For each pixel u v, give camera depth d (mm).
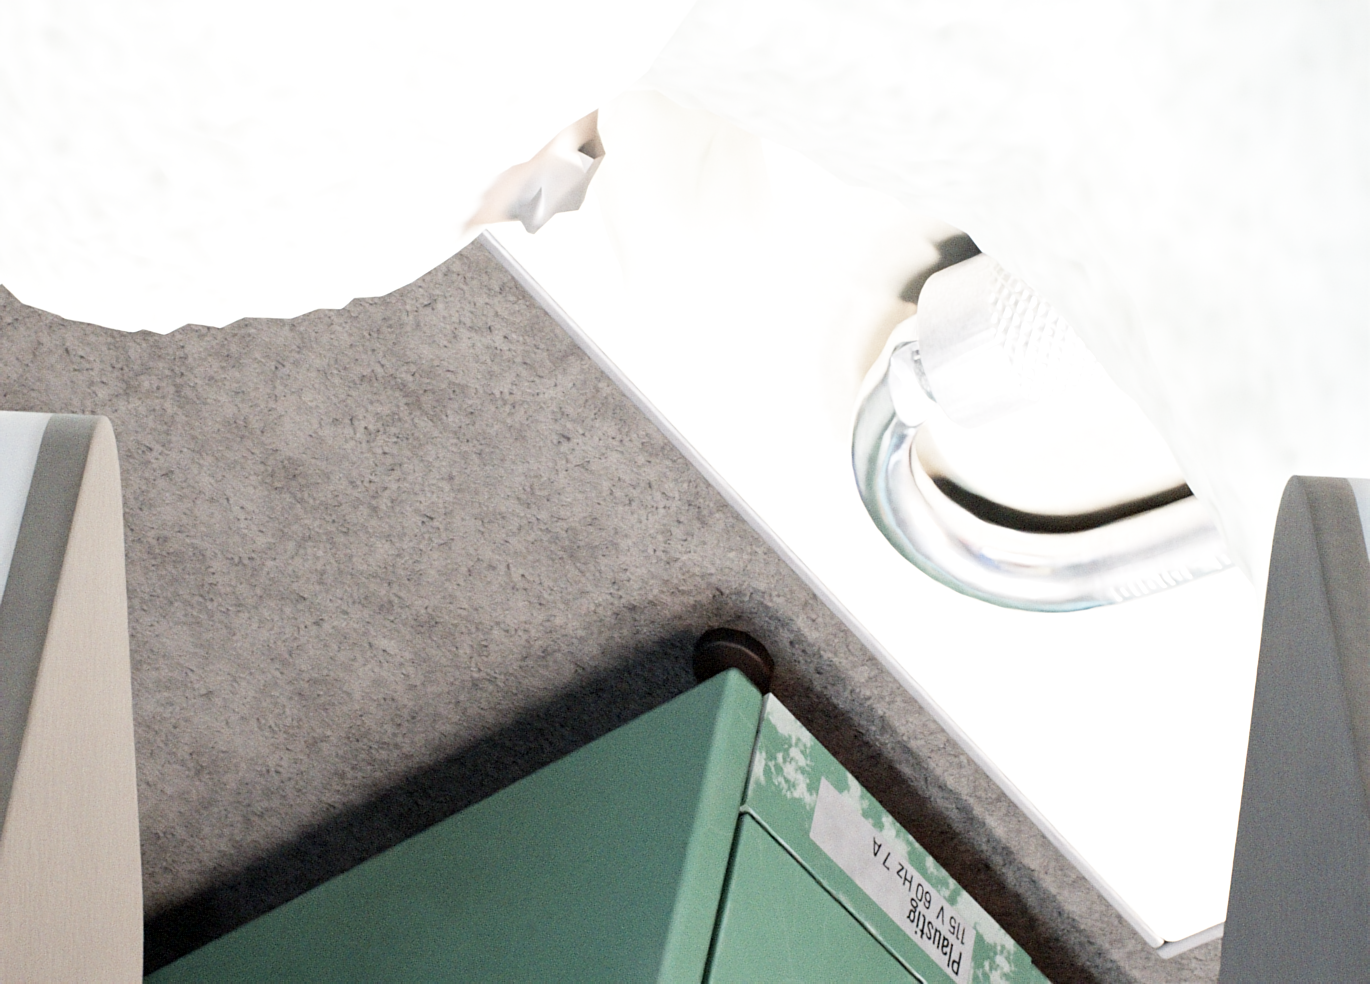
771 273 507
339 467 1818
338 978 1884
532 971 1735
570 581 1831
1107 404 507
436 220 235
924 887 1791
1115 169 239
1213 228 236
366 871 1920
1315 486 109
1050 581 521
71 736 105
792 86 238
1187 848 570
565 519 1800
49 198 226
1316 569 106
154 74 212
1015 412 489
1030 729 560
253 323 1761
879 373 498
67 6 211
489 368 1738
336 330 1749
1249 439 236
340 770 1996
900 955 1765
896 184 249
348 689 1943
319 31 209
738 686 1731
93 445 108
